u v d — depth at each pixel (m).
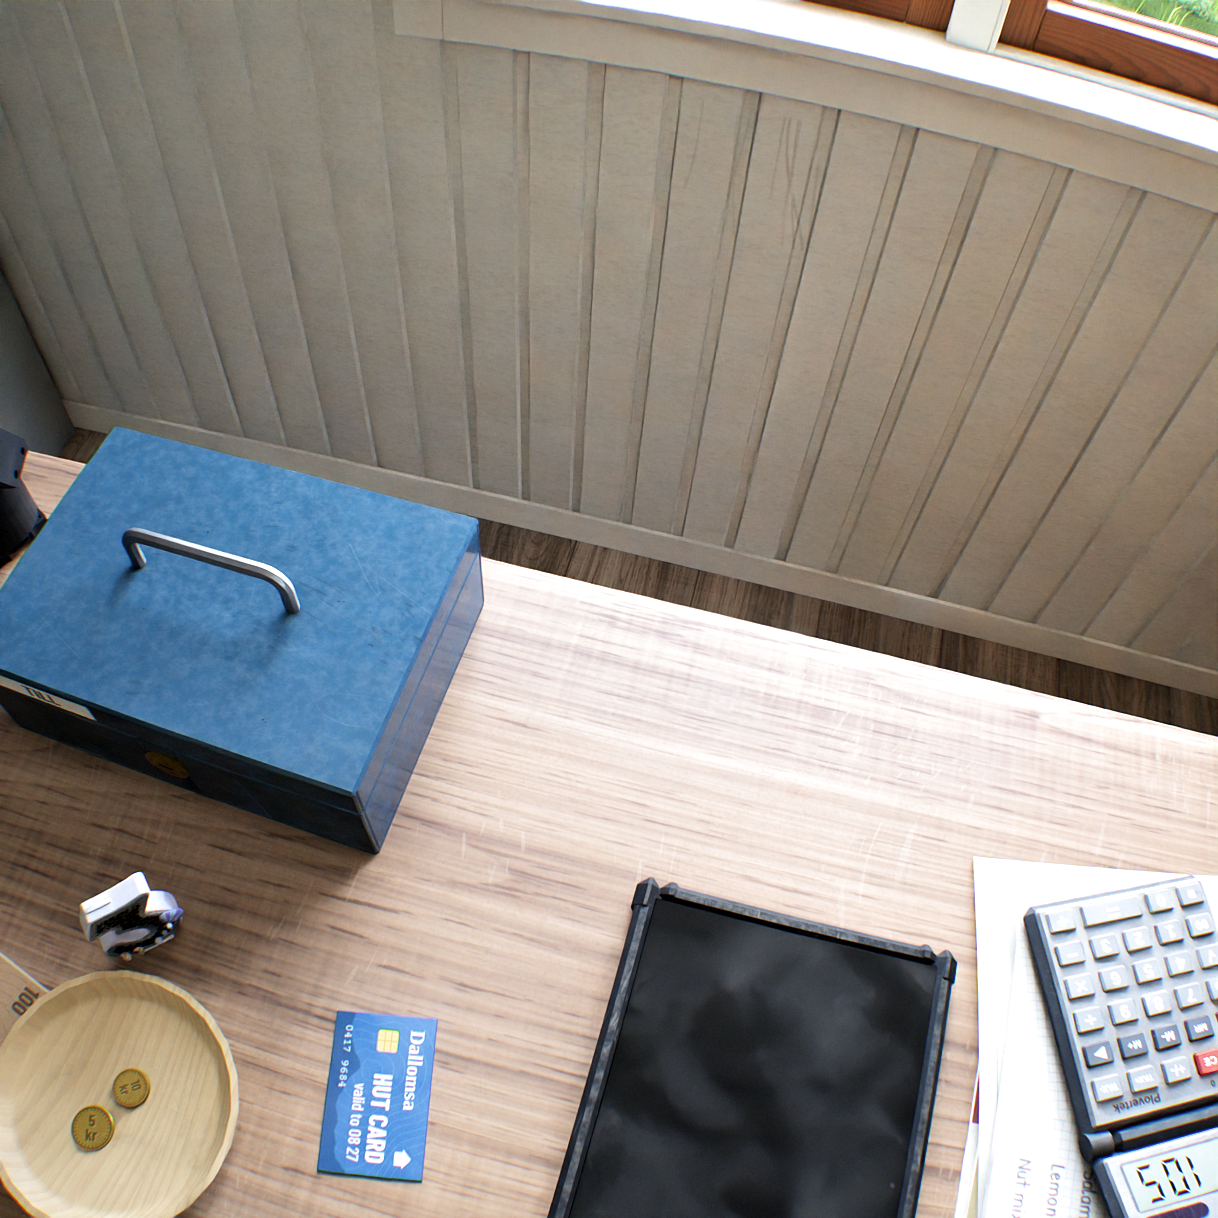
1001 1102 0.504
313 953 0.546
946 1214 0.484
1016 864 0.588
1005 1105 0.502
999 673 1.662
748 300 1.267
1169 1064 0.495
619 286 1.300
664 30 0.988
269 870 0.569
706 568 1.733
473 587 0.631
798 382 1.357
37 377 1.692
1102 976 0.522
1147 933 0.535
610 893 0.574
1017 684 1.652
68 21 1.129
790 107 1.034
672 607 0.680
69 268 1.503
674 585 1.723
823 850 0.594
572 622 0.670
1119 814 0.613
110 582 0.562
